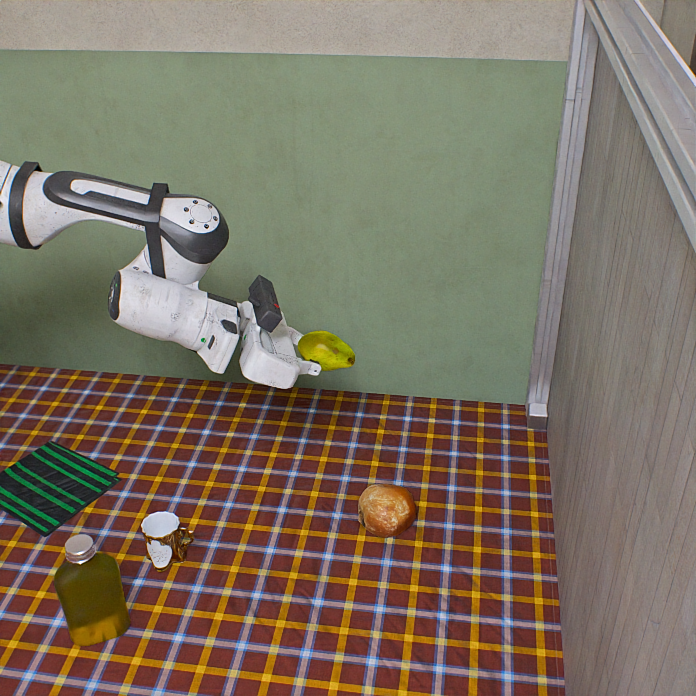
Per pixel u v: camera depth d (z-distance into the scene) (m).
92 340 2.051
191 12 1.604
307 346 1.311
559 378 1.534
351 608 1.317
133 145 1.766
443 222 1.765
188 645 1.260
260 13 1.589
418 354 1.947
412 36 1.574
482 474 1.575
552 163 1.667
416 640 1.265
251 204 1.802
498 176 1.696
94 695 1.189
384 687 1.197
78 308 2.006
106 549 1.425
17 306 2.027
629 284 0.951
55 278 1.970
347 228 1.802
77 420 1.723
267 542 1.436
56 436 1.680
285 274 1.882
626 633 0.833
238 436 1.676
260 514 1.493
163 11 1.610
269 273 1.886
